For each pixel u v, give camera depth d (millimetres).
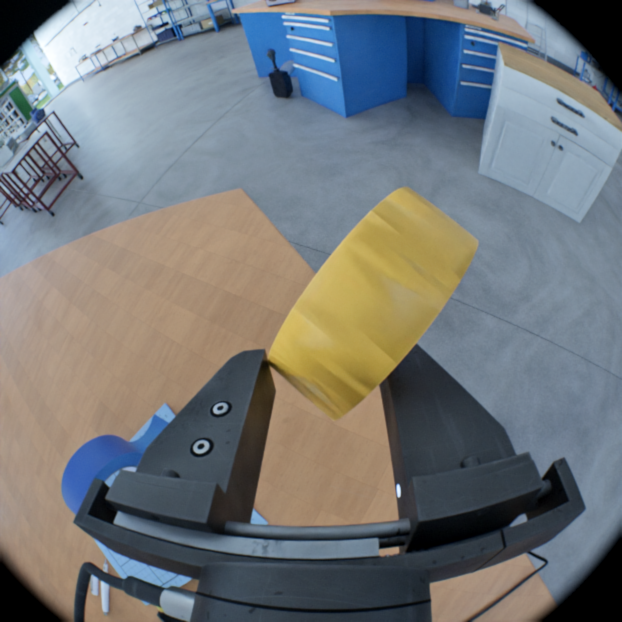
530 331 1104
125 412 331
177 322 369
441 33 1302
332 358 104
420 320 92
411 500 62
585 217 1265
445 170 1538
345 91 1670
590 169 928
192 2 3953
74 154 2741
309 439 290
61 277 459
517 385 1031
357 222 1469
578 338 1030
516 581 170
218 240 411
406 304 93
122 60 5886
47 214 2241
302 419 299
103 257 450
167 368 346
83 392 353
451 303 1225
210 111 2267
